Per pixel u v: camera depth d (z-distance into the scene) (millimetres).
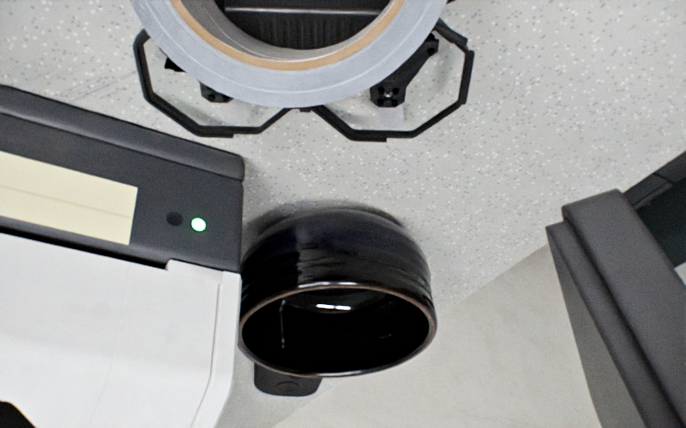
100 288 327
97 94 378
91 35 348
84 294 322
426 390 971
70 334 311
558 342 1195
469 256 513
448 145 422
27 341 301
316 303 512
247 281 432
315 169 433
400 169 436
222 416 714
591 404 1156
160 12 241
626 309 55
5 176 334
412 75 328
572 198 466
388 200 459
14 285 310
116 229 346
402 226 482
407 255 431
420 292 422
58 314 313
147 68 345
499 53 369
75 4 335
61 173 349
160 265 357
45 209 334
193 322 340
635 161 441
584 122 412
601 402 73
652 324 53
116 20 342
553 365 1155
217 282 357
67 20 341
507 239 499
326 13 284
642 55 375
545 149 428
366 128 407
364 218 431
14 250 317
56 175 347
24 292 310
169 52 245
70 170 353
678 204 1272
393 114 362
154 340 327
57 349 306
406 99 391
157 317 333
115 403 321
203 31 242
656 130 420
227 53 244
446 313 1077
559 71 381
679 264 1233
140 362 319
